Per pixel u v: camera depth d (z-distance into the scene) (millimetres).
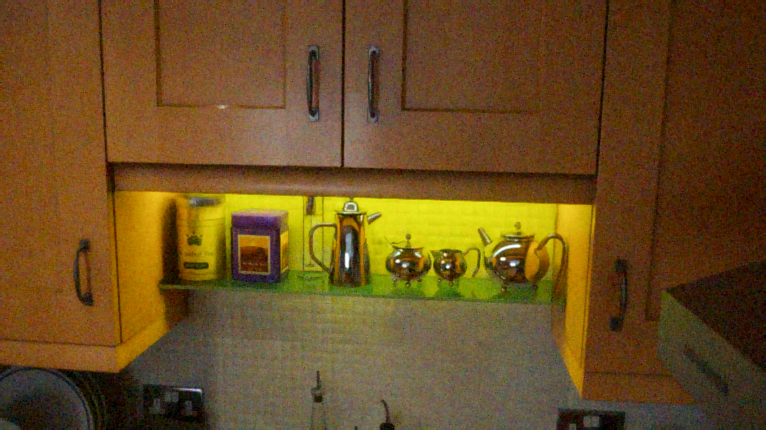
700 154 990
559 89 987
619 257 1021
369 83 977
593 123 991
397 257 1269
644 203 1003
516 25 985
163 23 1034
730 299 450
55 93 1063
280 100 1037
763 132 976
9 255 1127
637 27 962
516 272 1219
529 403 1422
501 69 997
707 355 438
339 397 1461
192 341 1473
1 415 1354
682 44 966
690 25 961
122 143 1066
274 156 1046
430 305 1406
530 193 1039
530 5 978
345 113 1024
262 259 1300
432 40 1000
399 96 1012
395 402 1450
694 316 464
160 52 1042
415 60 1007
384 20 995
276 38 1022
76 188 1087
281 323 1445
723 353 413
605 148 995
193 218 1288
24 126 1085
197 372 1484
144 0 1024
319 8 1001
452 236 1377
